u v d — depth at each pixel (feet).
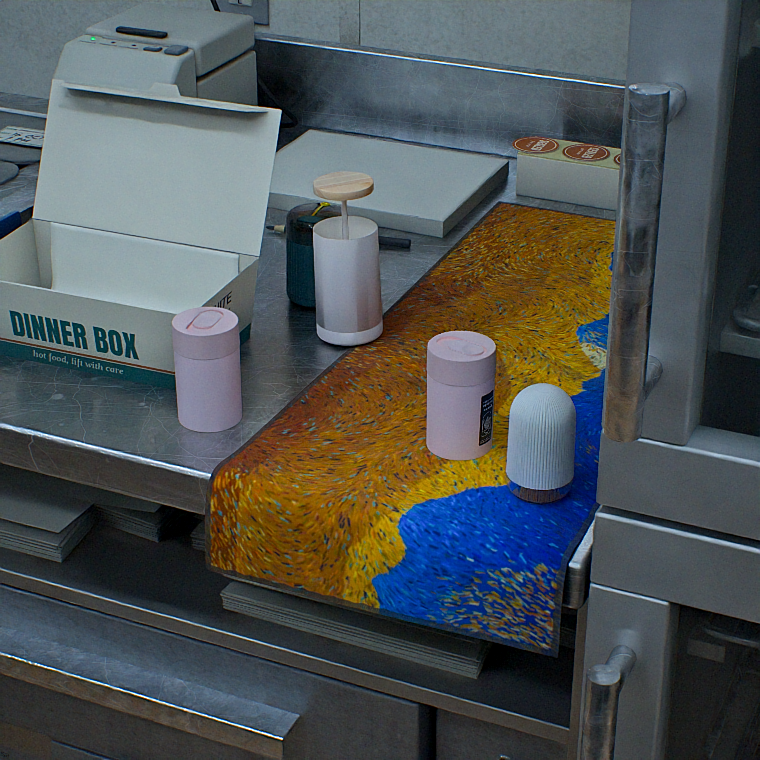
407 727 4.483
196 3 6.576
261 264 5.299
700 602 3.501
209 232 4.786
